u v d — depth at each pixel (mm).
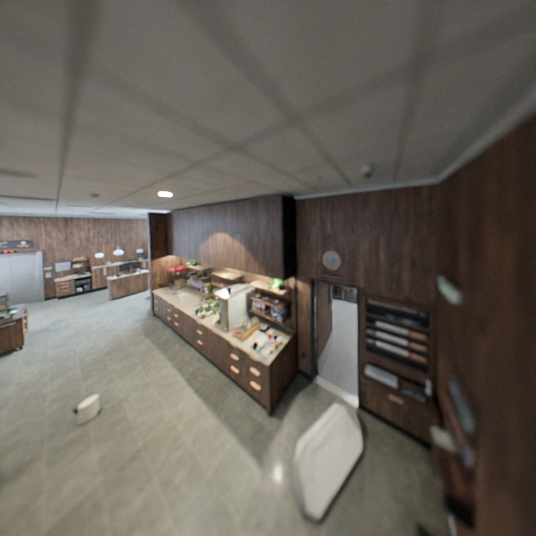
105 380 2707
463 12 389
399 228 1926
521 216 675
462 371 1187
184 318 3536
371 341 2098
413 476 1640
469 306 1089
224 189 2228
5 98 632
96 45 451
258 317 3224
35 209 4338
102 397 2436
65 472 1692
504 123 770
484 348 925
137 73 535
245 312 3099
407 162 1328
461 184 1201
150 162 1271
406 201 1880
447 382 1470
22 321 3382
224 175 1615
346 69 529
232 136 916
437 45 461
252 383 2315
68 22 400
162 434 1994
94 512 1453
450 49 472
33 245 5509
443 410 1571
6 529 1375
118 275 5785
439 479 1217
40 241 5621
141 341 3622
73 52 478
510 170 734
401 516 1416
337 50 471
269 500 1506
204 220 3686
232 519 1411
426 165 1400
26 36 428
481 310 954
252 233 2809
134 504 1492
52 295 5824
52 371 2887
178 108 695
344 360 3055
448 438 1328
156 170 1454
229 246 3189
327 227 2432
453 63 513
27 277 5456
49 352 3330
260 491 1558
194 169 1437
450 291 1251
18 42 442
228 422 2109
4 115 726
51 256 5807
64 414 2219
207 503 1494
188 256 4183
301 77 556
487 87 605
